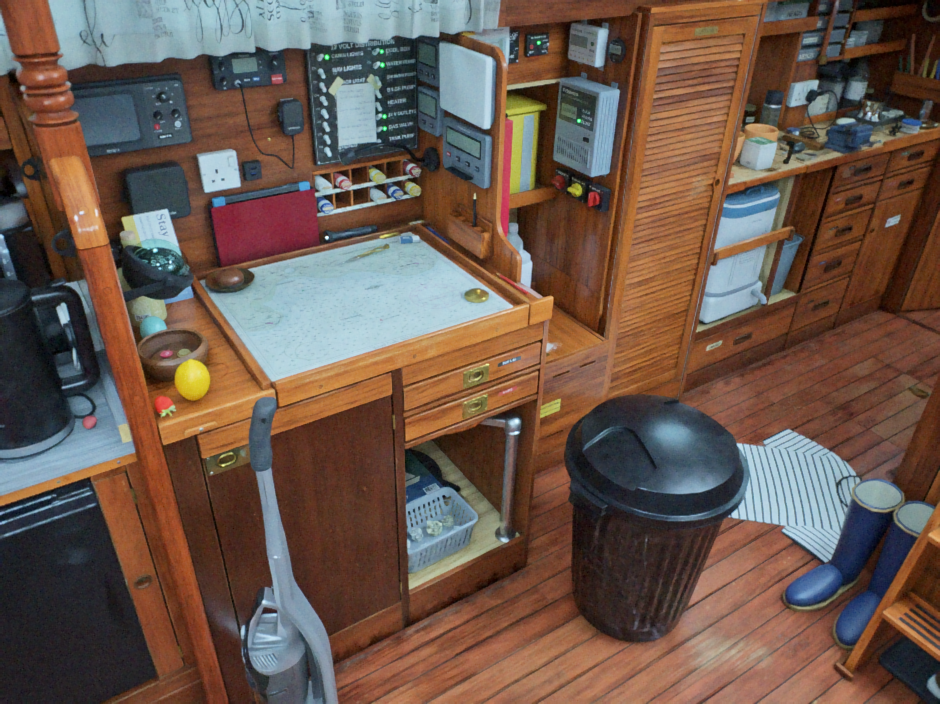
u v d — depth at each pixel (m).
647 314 2.656
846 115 3.246
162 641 1.643
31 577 1.385
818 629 2.118
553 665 2.003
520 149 2.407
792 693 1.950
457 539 2.136
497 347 1.758
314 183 1.955
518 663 2.006
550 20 1.911
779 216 2.909
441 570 2.113
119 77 1.596
